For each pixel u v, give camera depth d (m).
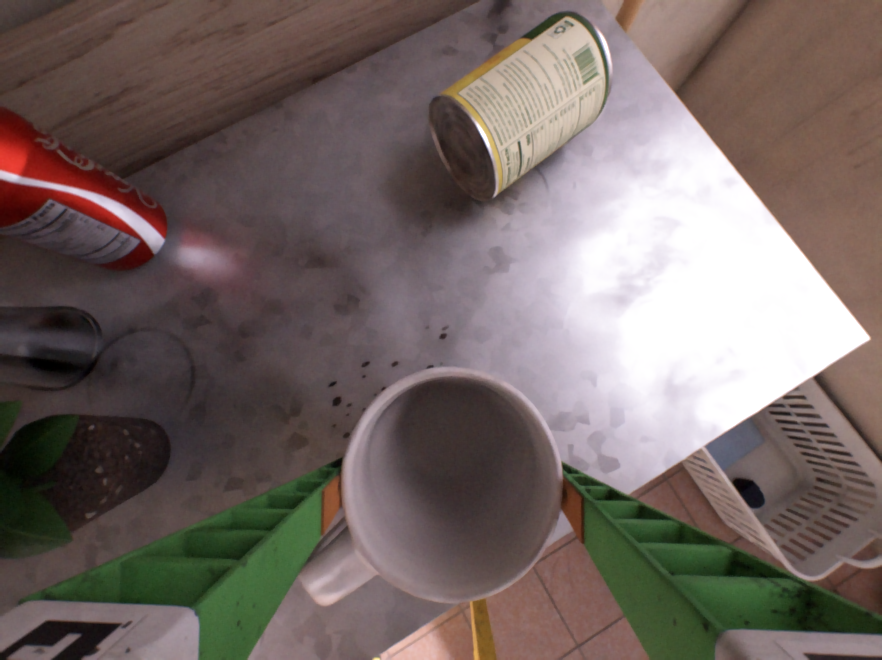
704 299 0.252
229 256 0.263
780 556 0.801
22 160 0.170
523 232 0.263
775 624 0.067
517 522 0.146
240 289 0.258
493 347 0.249
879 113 0.561
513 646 0.969
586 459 0.235
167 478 0.237
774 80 0.657
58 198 0.187
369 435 0.146
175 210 0.269
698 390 0.242
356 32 0.283
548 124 0.211
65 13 0.198
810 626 0.067
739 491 0.982
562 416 0.240
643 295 0.254
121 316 0.256
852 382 0.811
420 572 0.130
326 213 0.267
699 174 0.269
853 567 0.991
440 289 0.256
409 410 0.228
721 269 0.256
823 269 0.745
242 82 0.271
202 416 0.243
